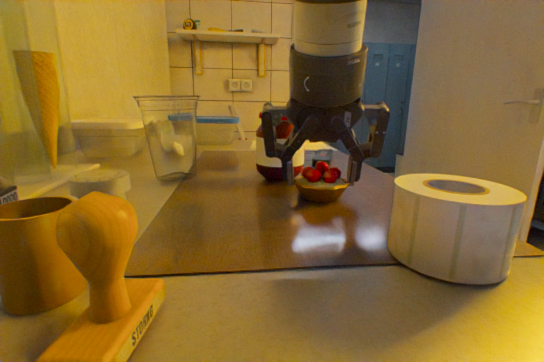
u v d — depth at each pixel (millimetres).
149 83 1423
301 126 335
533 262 239
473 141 1734
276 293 194
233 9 1893
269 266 223
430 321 172
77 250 124
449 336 161
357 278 212
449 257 204
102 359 122
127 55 1147
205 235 272
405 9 4511
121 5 1095
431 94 2061
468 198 202
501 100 1555
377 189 430
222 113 2038
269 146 354
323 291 197
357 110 321
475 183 242
